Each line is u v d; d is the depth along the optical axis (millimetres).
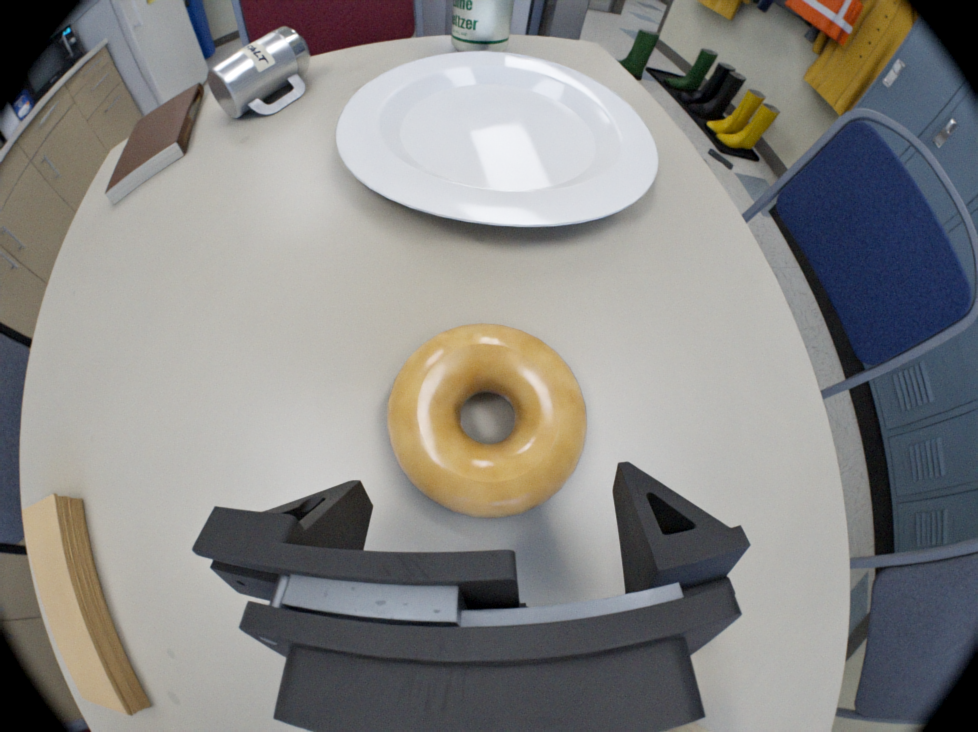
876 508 909
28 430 127
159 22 653
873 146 279
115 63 581
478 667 50
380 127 221
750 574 164
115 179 194
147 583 125
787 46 950
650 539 91
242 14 368
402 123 242
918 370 684
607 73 317
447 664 50
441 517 164
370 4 482
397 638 52
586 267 216
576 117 264
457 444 148
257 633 51
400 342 189
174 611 124
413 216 216
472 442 155
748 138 1413
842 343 1110
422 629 54
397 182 199
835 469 191
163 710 90
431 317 195
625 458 181
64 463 132
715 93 1515
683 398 195
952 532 428
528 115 257
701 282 224
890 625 238
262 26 419
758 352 212
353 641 51
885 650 222
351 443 171
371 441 172
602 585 159
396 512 163
